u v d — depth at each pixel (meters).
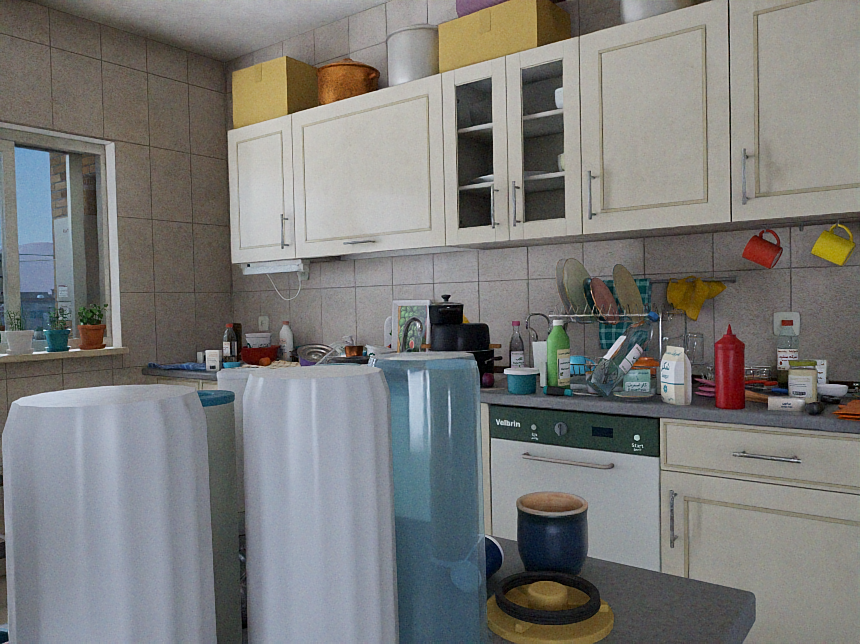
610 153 2.361
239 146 3.556
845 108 1.940
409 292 3.340
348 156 3.098
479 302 3.103
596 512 2.176
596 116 2.386
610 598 0.734
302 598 0.416
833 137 1.961
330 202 3.177
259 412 0.421
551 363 2.340
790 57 2.019
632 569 0.811
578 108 2.425
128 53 3.643
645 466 2.075
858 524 1.744
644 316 2.485
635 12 2.327
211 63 4.057
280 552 0.418
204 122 4.020
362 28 3.457
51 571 0.315
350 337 3.511
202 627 0.354
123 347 3.574
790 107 2.024
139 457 0.325
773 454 1.860
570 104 2.443
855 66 1.922
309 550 0.415
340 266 3.613
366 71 3.192
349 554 0.420
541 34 2.557
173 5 3.336
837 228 2.069
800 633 1.836
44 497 0.314
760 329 2.402
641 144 2.295
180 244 3.894
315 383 0.416
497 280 3.041
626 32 2.311
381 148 2.979
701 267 2.514
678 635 0.650
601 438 2.157
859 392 2.103
